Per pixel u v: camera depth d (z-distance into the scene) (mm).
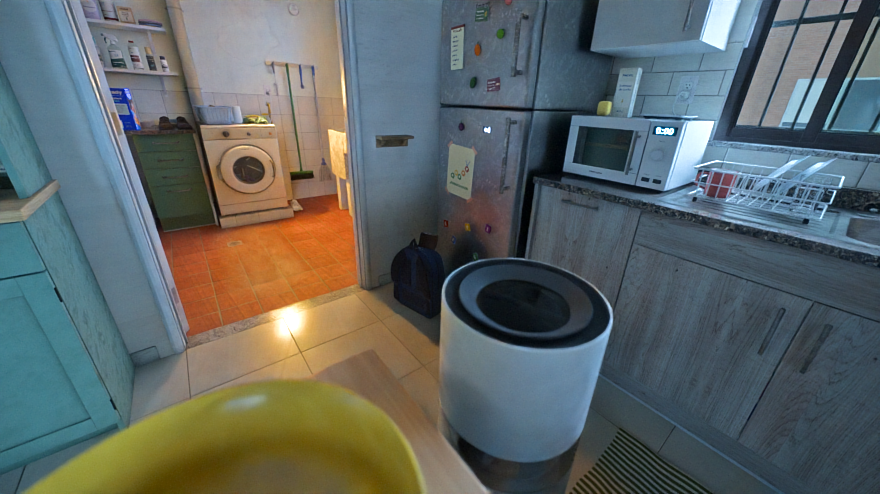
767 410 1058
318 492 259
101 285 1374
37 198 998
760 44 1348
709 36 1224
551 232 1562
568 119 1619
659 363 1295
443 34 1689
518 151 1476
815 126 1257
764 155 1357
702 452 1259
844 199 1200
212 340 1724
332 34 3822
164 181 2862
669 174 1258
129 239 1383
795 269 936
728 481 1164
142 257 1418
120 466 218
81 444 1197
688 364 1213
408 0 1791
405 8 1794
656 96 1610
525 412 402
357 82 1747
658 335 1275
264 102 3618
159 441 233
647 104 1647
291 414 268
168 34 2991
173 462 240
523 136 1449
